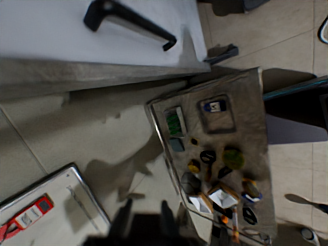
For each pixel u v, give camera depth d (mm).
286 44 757
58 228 281
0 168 234
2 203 230
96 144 392
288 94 684
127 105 524
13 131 253
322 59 700
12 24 98
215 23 924
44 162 286
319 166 901
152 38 280
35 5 112
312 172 941
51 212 275
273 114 759
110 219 396
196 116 456
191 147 536
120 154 462
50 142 299
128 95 537
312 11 656
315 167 917
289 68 791
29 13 108
